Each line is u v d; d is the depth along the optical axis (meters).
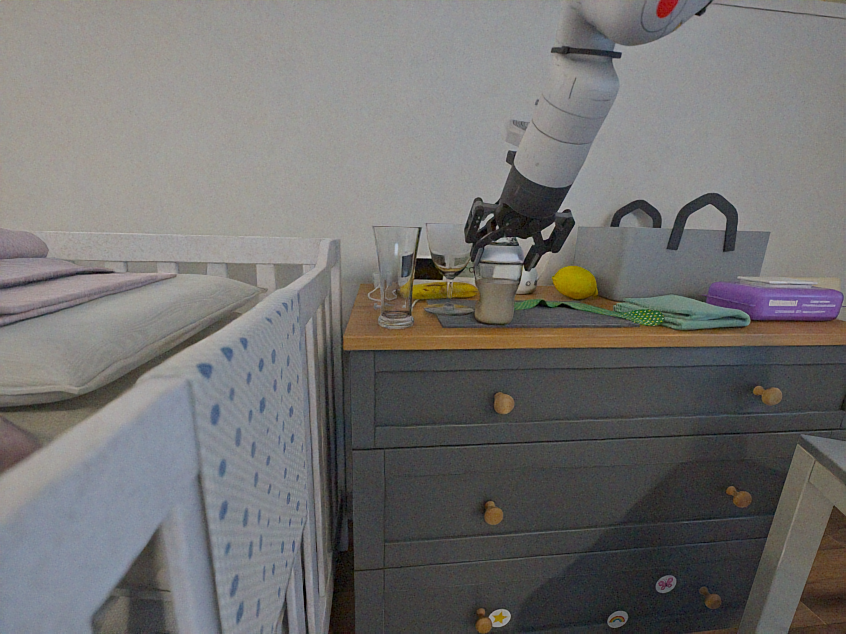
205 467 0.203
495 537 0.651
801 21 0.957
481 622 0.660
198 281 0.614
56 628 0.113
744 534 0.721
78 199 0.866
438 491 0.622
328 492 0.757
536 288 0.982
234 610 0.242
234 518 0.241
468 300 0.772
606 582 0.720
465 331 0.558
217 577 0.221
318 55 0.851
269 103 0.863
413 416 0.581
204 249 0.807
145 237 0.787
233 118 0.862
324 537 0.691
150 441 0.160
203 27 0.812
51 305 0.388
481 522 0.649
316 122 0.884
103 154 0.850
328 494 0.758
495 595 0.695
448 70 0.890
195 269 0.935
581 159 0.392
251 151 0.884
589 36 0.341
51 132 0.828
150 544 0.386
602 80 0.333
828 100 1.017
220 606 0.227
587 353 0.581
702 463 0.674
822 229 1.114
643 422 0.626
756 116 1.005
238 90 0.849
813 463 0.508
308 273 0.587
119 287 0.499
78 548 0.122
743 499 0.656
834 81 1.006
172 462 0.177
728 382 0.636
